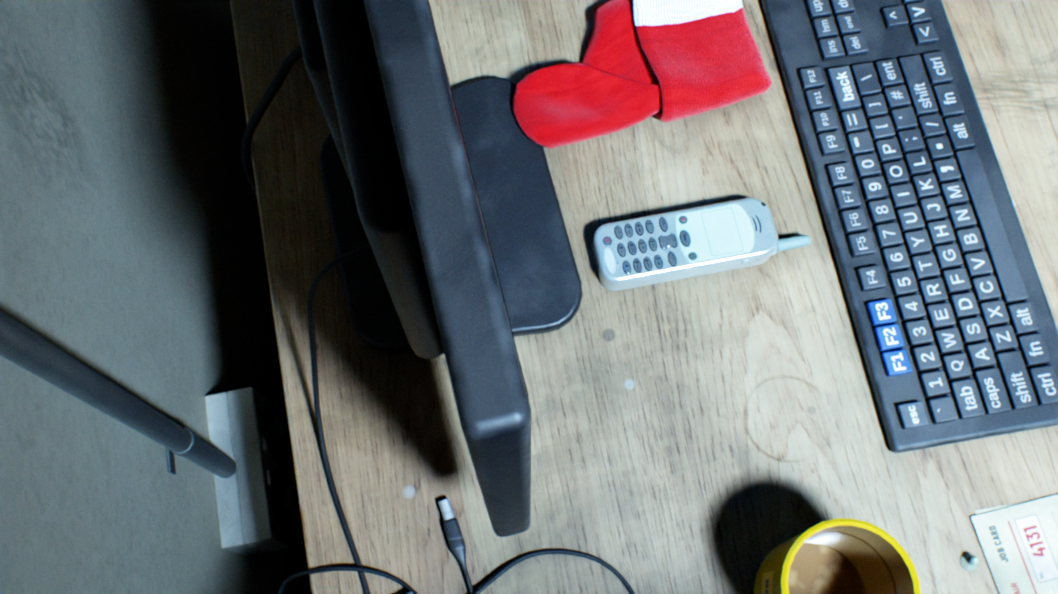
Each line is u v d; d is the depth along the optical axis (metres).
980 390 0.724
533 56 0.835
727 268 0.767
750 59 0.805
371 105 0.418
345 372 0.754
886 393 0.729
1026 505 0.715
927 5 0.822
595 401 0.744
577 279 0.758
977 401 0.720
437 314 0.340
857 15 0.820
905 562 0.614
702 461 0.730
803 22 0.826
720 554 0.709
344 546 0.714
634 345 0.757
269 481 0.967
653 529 0.715
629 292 0.770
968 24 0.840
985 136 0.792
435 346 0.570
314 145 0.812
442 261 0.342
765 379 0.748
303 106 0.823
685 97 0.790
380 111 0.418
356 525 0.719
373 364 0.755
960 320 0.739
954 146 0.783
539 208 0.775
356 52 0.425
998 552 0.705
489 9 0.850
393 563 0.710
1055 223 0.784
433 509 0.721
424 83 0.363
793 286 0.770
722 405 0.742
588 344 0.758
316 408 0.720
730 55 0.807
